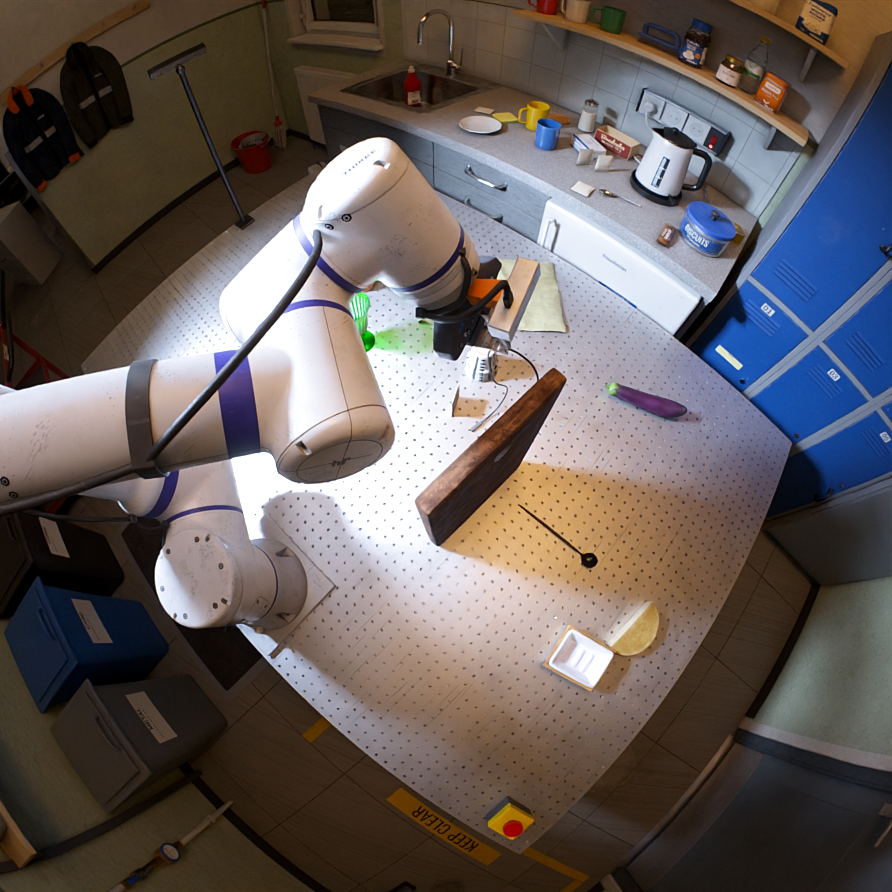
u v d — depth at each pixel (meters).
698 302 0.969
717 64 0.728
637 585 0.796
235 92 2.015
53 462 0.185
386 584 0.797
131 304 2.013
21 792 0.339
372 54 1.558
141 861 0.501
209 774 1.130
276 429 0.275
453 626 0.768
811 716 0.889
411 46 1.391
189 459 0.254
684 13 0.643
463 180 1.298
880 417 0.776
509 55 1.186
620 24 0.756
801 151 0.749
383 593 0.790
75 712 0.684
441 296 0.391
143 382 0.223
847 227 0.568
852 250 0.594
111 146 1.590
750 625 1.397
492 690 0.723
